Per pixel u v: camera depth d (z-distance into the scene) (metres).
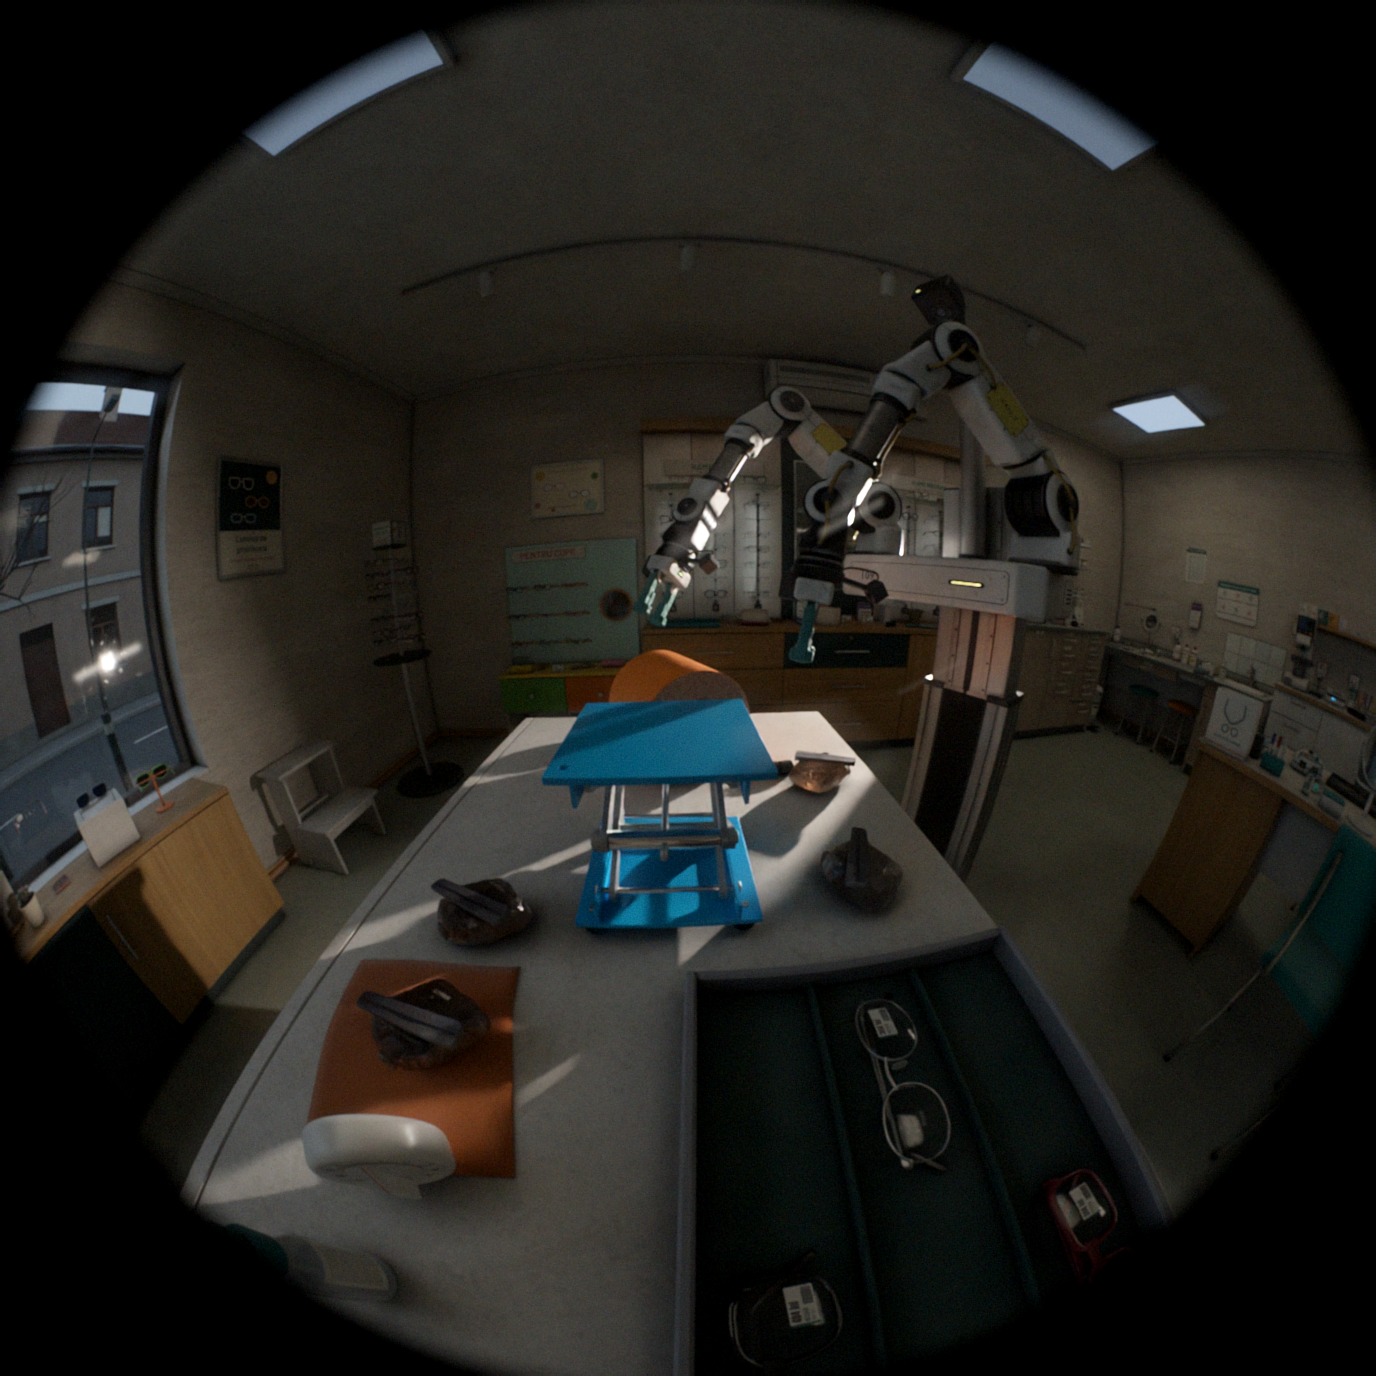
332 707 1.706
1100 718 2.797
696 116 0.361
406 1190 0.065
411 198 0.462
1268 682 1.019
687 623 2.236
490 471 2.283
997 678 0.720
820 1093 0.160
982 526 0.643
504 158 0.430
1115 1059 0.425
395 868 0.348
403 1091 0.136
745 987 0.236
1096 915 0.947
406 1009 0.170
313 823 1.244
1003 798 1.835
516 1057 0.184
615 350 1.955
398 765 2.276
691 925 0.289
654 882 0.335
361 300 0.890
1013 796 1.838
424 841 0.400
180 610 0.746
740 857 0.366
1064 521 0.414
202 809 0.676
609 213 0.807
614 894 0.301
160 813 0.555
